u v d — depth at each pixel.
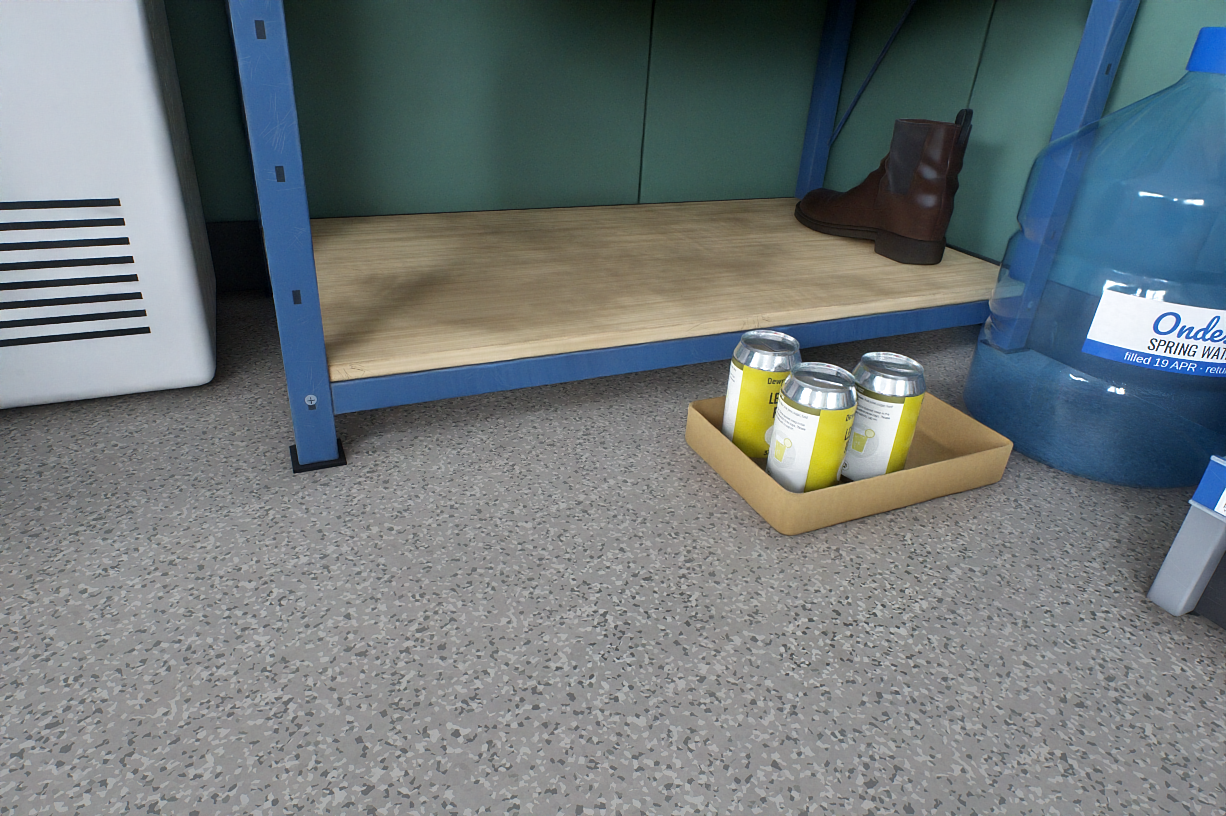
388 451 0.739
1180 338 0.678
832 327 0.907
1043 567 0.639
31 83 0.635
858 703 0.499
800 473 0.664
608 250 1.042
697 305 0.867
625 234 1.122
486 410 0.824
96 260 0.711
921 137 1.010
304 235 0.613
